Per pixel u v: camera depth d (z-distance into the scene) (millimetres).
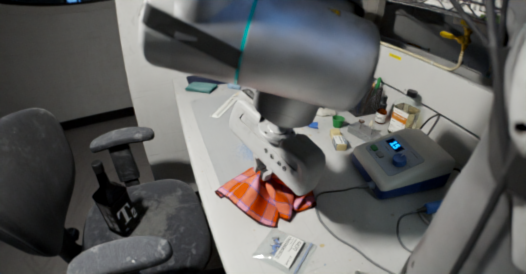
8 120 483
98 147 794
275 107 348
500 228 122
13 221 377
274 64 209
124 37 924
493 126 123
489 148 119
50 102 1941
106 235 715
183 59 204
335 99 239
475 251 140
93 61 1991
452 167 557
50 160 594
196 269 710
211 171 596
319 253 439
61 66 1850
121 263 453
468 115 621
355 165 640
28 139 520
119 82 2226
